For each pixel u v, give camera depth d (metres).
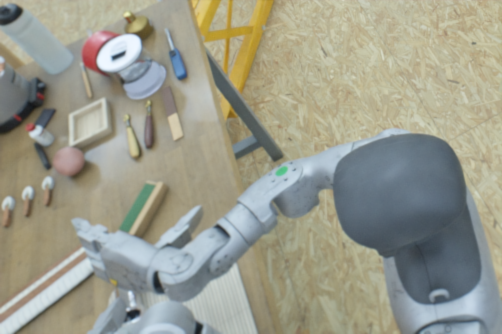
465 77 2.242
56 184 1.262
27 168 1.314
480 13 2.453
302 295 1.811
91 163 1.280
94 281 1.080
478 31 2.387
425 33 2.448
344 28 2.580
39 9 3.243
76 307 1.053
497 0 2.482
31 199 1.246
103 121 1.330
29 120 1.421
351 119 2.230
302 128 2.255
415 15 2.534
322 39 2.565
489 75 2.222
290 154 2.184
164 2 1.623
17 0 3.360
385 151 0.590
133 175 1.230
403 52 2.403
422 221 0.563
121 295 0.999
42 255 1.146
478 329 0.646
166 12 1.590
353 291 1.783
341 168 0.610
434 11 2.524
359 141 0.848
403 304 0.680
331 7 2.695
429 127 2.125
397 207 0.559
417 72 2.314
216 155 1.216
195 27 1.528
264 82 2.468
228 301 0.992
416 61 2.354
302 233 1.953
